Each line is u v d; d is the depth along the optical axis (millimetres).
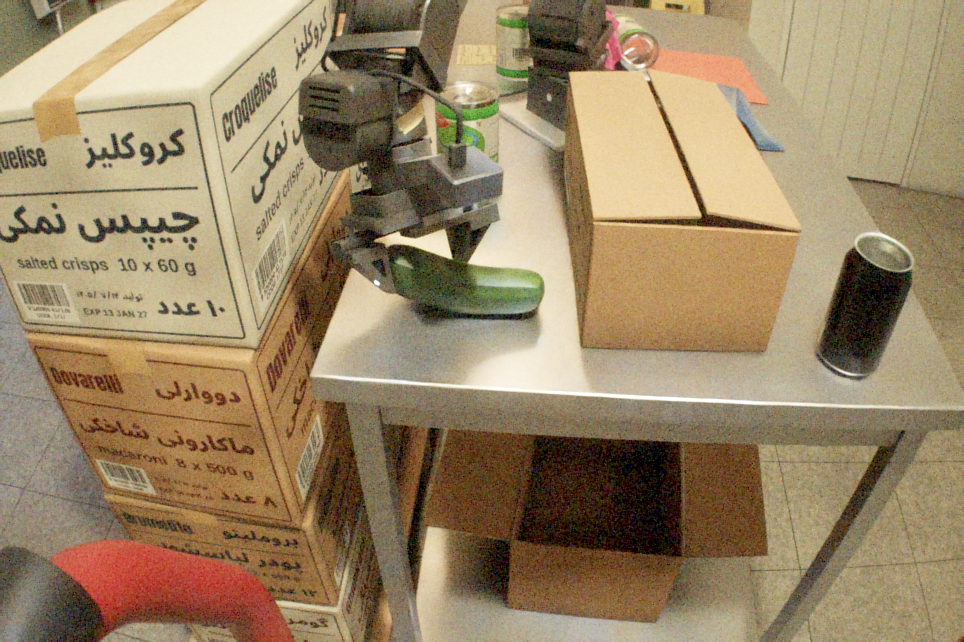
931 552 1366
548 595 1053
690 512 1000
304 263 780
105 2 2530
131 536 894
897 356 617
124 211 561
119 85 503
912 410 566
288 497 778
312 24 720
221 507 812
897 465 644
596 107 704
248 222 608
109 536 1414
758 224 577
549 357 619
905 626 1232
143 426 730
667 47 1268
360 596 1087
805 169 901
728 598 1100
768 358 617
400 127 582
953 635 1195
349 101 508
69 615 131
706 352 623
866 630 1239
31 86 534
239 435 716
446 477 1045
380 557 811
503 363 613
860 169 2651
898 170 2624
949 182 2615
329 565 915
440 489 1027
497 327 648
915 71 2338
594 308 599
